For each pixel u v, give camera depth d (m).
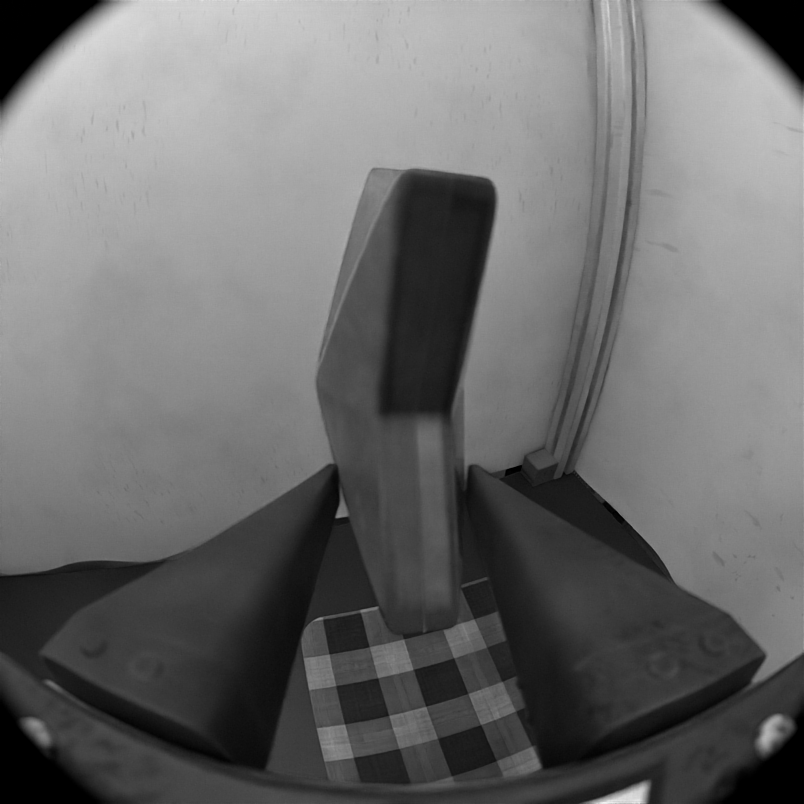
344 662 0.308
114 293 0.234
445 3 0.189
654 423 0.383
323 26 0.177
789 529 0.207
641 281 0.354
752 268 0.221
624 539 0.423
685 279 0.298
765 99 0.127
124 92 0.148
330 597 0.375
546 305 0.406
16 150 0.120
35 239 0.174
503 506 0.091
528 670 0.053
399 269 0.080
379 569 0.101
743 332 0.249
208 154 0.216
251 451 0.376
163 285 0.251
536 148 0.297
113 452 0.303
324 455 0.409
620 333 0.406
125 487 0.326
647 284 0.347
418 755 0.226
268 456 0.389
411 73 0.227
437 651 0.320
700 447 0.323
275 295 0.299
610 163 0.301
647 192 0.305
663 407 0.366
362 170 0.261
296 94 0.208
